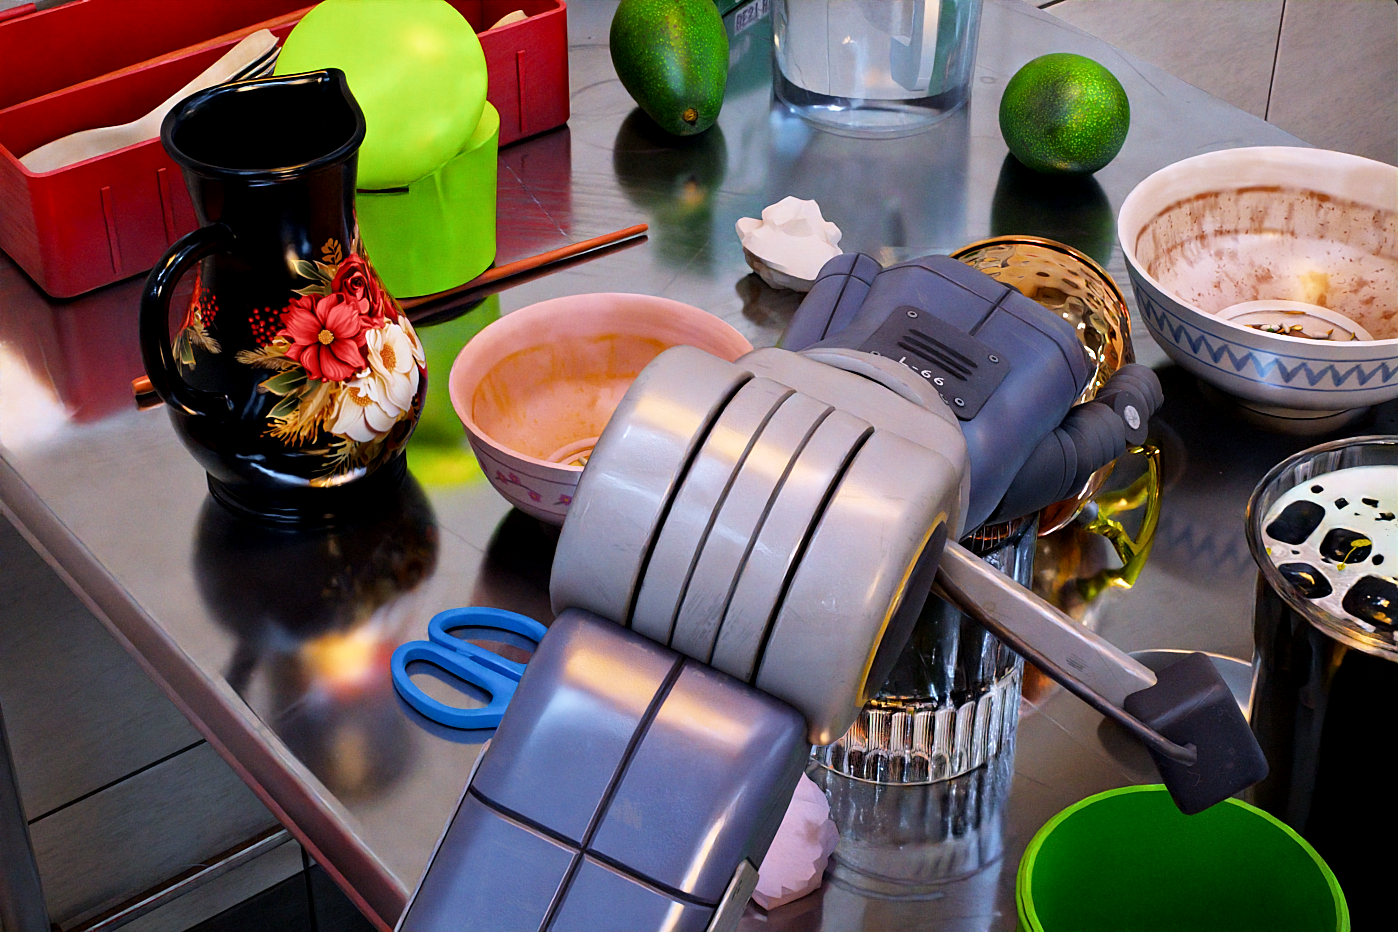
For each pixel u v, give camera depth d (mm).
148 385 958
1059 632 537
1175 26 1794
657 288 1028
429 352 988
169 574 871
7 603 1369
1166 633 848
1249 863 645
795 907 742
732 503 467
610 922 454
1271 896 644
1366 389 907
